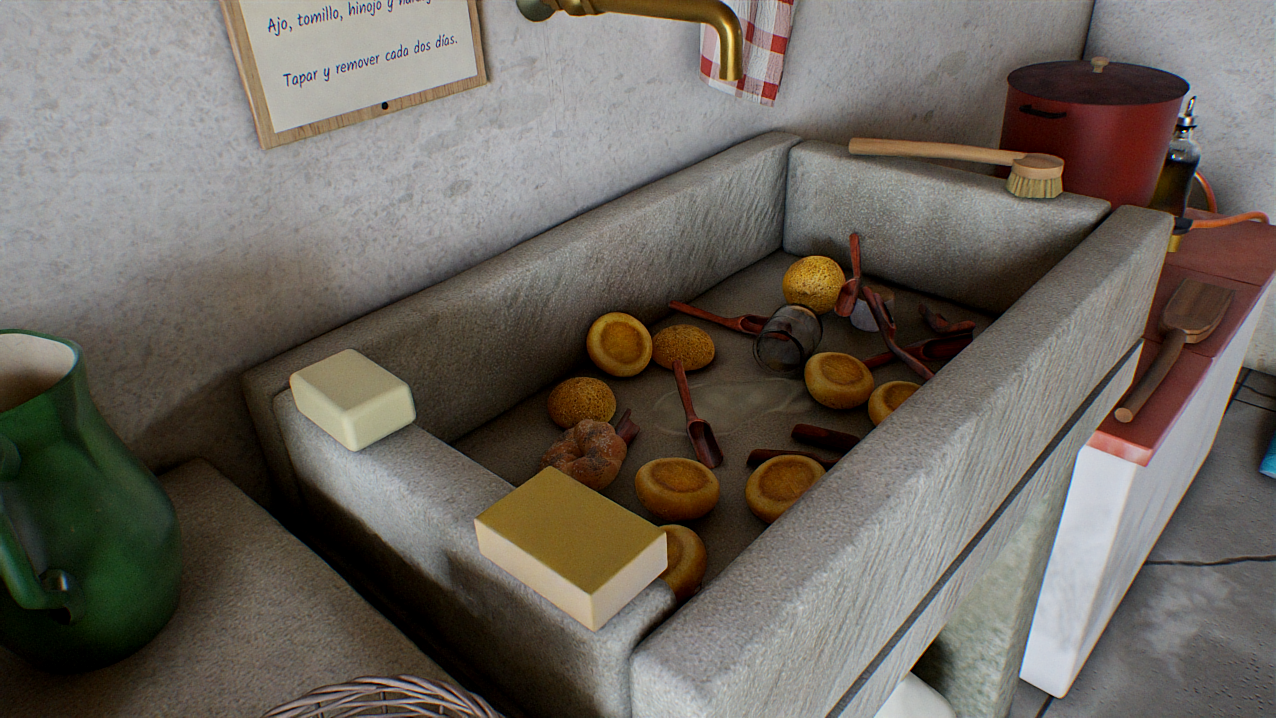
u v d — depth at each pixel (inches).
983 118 71.69
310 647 22.69
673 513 30.36
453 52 32.41
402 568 26.72
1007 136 59.50
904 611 26.31
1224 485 71.96
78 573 20.42
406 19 30.60
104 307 26.85
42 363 21.58
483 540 21.40
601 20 37.84
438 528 23.34
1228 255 61.82
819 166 45.24
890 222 43.79
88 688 22.00
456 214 35.42
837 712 24.68
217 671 22.21
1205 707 55.17
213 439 30.90
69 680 22.24
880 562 23.24
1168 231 36.51
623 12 31.86
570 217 40.29
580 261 37.67
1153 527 61.96
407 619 28.33
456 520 23.06
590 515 21.11
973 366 27.99
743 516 31.55
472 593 23.63
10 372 21.63
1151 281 37.30
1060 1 75.63
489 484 24.17
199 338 29.33
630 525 20.74
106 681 22.14
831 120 54.46
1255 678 56.75
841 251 46.48
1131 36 80.73
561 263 36.88
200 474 28.99
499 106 35.28
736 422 36.31
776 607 20.15
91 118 24.96
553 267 36.61
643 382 39.16
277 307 31.01
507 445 35.79
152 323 28.05
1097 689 56.59
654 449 35.07
